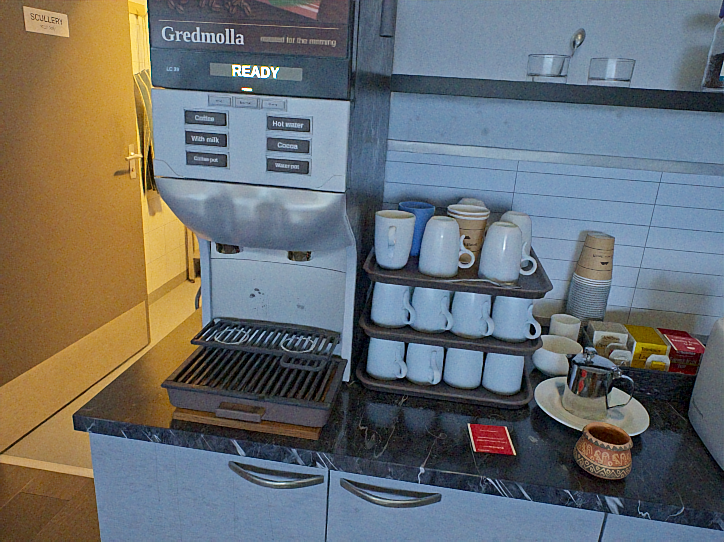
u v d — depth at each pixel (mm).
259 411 840
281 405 843
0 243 1962
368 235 1059
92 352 2538
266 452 833
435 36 1179
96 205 2442
